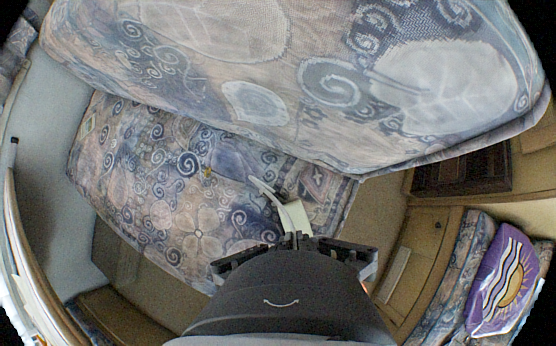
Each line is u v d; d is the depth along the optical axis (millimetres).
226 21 75
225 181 320
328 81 98
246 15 68
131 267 662
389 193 723
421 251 486
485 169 254
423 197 591
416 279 439
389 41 51
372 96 92
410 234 596
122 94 312
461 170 349
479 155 277
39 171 251
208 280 302
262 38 83
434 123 80
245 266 67
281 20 65
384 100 89
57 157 327
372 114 109
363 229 708
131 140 334
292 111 163
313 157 286
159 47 112
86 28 70
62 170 362
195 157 325
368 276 98
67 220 411
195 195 322
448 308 234
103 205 328
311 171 311
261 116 209
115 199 323
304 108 147
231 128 297
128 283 646
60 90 253
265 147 320
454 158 392
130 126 340
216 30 84
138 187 320
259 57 102
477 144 67
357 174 287
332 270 55
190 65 138
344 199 311
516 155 139
